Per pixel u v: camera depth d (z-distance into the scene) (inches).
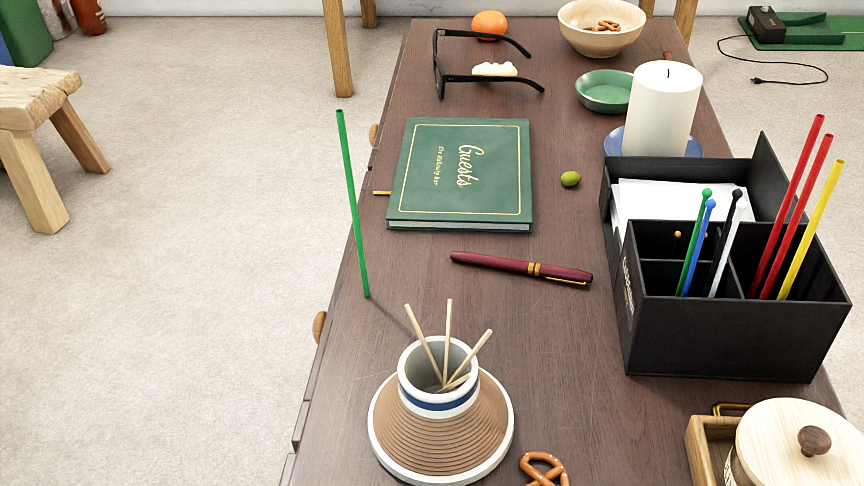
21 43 112.89
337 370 22.47
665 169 27.21
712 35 116.20
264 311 71.21
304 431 20.76
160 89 108.89
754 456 16.57
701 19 121.19
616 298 23.79
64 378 65.50
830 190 17.31
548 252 26.43
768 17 113.62
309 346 67.39
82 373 65.88
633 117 28.99
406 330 23.67
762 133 25.65
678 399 21.13
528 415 20.89
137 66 115.37
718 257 19.60
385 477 19.50
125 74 113.30
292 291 73.29
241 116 101.56
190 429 60.64
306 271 75.58
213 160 92.95
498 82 36.82
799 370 20.98
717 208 25.92
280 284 74.17
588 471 19.41
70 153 95.61
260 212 83.89
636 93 28.32
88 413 62.34
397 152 32.06
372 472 19.64
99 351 67.90
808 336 19.96
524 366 22.31
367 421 20.94
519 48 38.50
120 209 85.40
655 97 27.60
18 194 80.02
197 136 97.77
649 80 28.03
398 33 121.44
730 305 19.40
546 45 39.97
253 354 66.88
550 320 23.78
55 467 58.26
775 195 24.25
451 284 25.30
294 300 72.26
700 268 20.90
